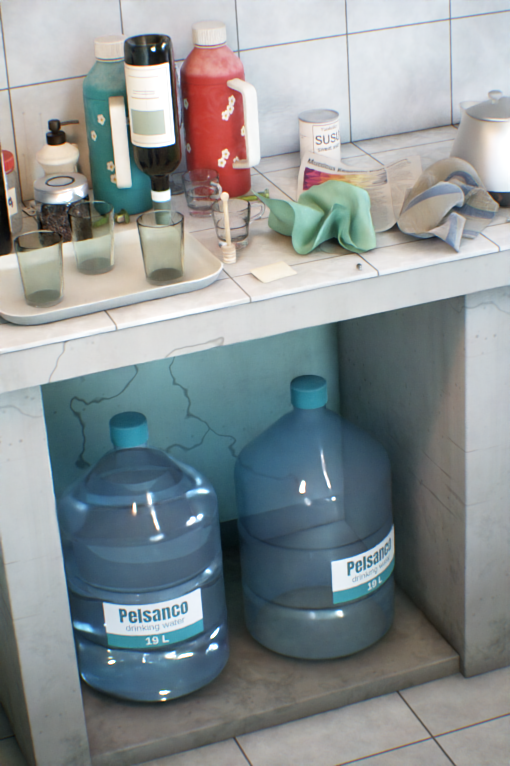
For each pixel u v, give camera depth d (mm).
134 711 2856
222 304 2435
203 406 3157
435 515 2922
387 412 3034
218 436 3195
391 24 2966
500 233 2612
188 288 2464
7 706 2878
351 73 2978
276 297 2467
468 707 2877
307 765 2766
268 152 2983
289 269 2521
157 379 3099
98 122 2695
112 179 2732
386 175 2848
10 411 2421
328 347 3203
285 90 2946
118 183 2686
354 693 2896
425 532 2982
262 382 3182
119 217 2730
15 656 2628
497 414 2736
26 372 2372
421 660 2940
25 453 2457
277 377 3189
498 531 2837
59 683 2643
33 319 2387
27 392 2419
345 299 2510
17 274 2563
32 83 2777
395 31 2975
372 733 2831
